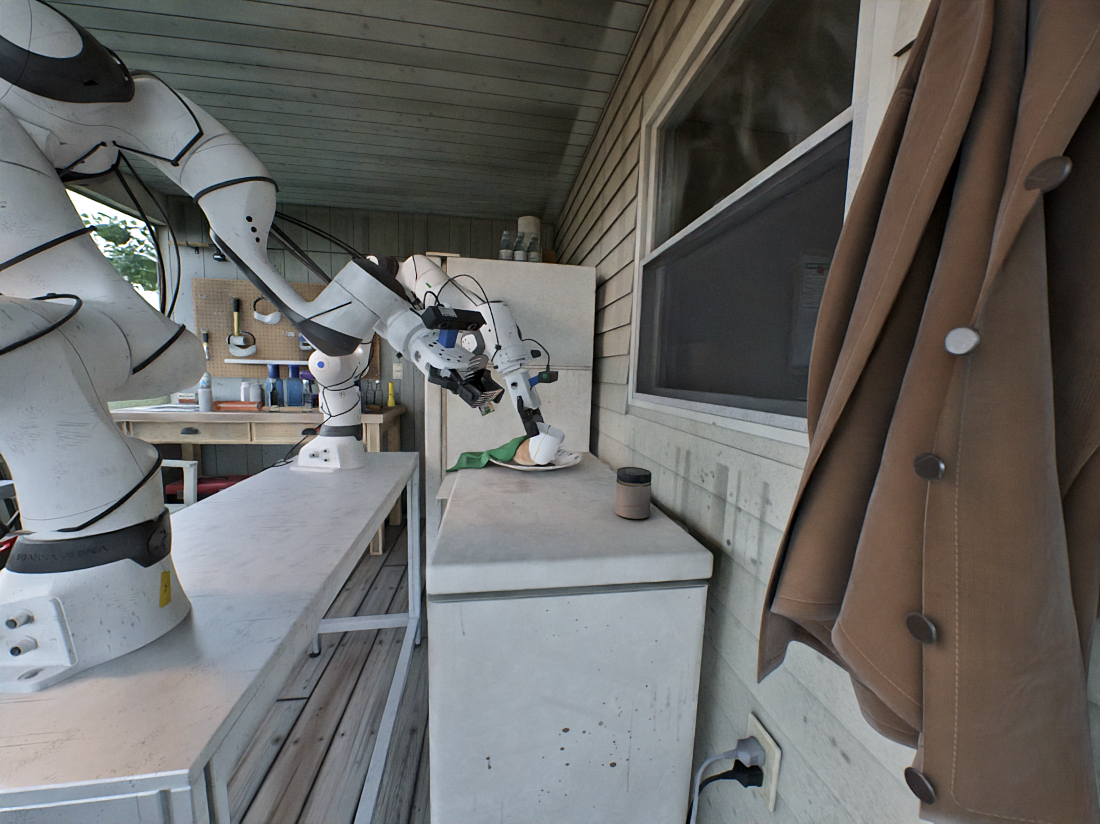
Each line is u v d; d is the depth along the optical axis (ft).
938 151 0.822
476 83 4.608
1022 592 0.696
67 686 1.185
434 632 1.888
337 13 3.707
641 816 2.183
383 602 5.936
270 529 2.407
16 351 1.049
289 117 5.309
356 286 2.012
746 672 2.117
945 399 0.735
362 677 4.471
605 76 4.443
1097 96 0.701
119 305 1.391
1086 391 0.717
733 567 2.279
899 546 0.830
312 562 2.019
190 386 1.676
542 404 4.821
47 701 1.128
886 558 0.850
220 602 1.649
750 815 2.080
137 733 1.045
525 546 2.085
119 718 1.087
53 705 1.116
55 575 1.240
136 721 1.080
